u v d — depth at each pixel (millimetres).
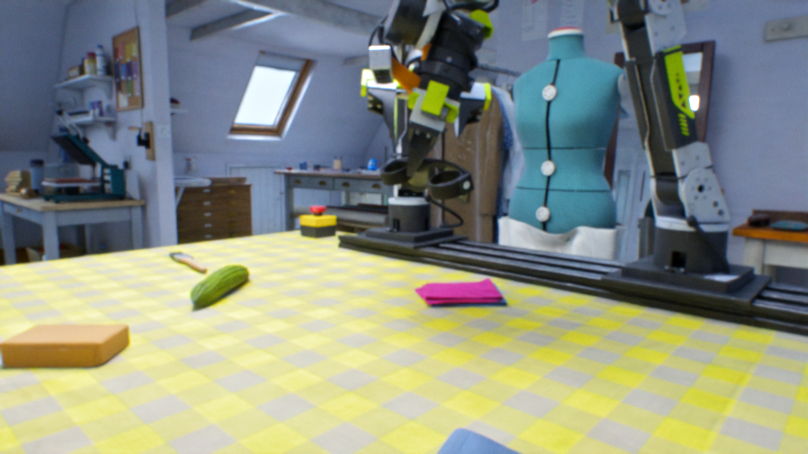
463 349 566
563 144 1632
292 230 5313
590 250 1611
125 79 3377
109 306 719
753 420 416
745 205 2250
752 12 2170
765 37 2134
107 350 523
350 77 6469
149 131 3182
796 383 486
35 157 4795
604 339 600
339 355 547
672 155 711
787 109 2120
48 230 2958
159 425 403
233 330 623
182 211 4954
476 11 619
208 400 444
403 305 733
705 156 712
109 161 3762
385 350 562
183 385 473
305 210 5140
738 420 416
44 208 2917
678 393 463
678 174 709
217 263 1012
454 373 503
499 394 459
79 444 375
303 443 379
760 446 379
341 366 518
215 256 1082
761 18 2151
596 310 715
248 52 5337
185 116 5467
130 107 3353
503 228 1832
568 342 590
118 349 544
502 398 451
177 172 5784
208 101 5497
